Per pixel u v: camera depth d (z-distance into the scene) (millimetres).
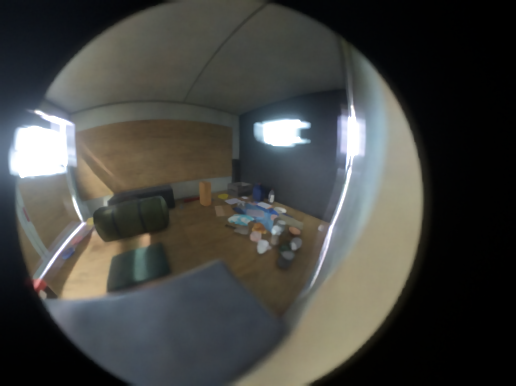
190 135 1530
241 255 699
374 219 70
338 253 304
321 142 856
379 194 66
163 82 723
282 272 526
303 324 97
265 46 300
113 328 81
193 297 218
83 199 876
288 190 1422
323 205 1000
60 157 447
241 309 187
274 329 125
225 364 67
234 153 2103
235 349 97
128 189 1277
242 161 2142
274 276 511
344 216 483
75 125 512
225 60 510
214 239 870
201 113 1488
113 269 439
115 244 682
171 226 1034
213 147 1811
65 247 411
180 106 1277
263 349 88
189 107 1352
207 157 1816
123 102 818
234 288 246
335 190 842
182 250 739
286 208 1404
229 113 1737
